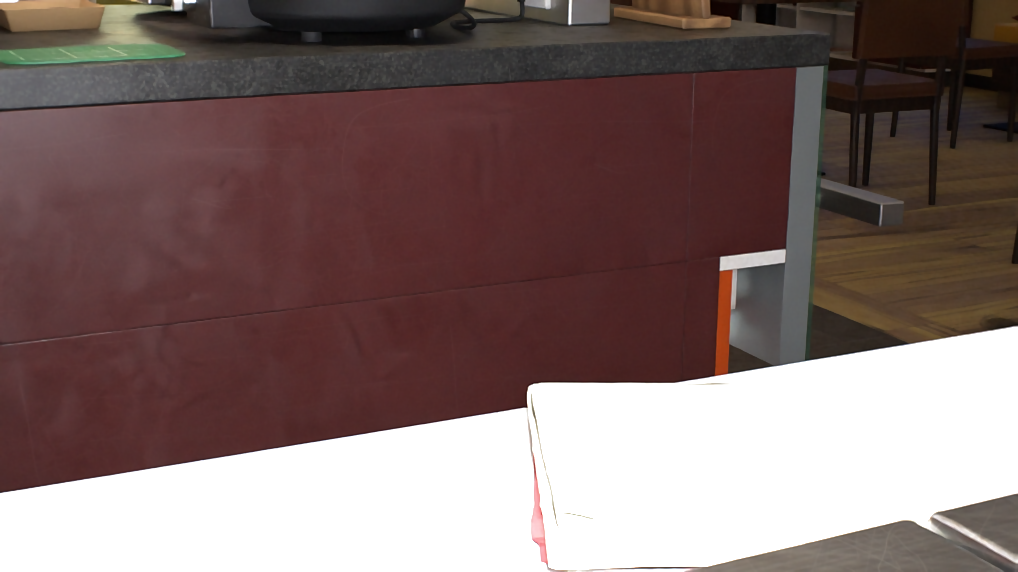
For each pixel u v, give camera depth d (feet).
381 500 1.466
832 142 21.538
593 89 5.245
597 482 1.376
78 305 4.596
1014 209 16.912
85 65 4.425
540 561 1.319
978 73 27.997
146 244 4.646
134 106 4.518
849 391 1.636
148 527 1.398
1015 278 13.788
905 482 1.419
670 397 1.596
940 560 0.998
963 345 1.992
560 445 1.446
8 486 4.640
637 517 1.324
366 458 1.576
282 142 4.766
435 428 1.667
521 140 5.165
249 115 4.693
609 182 5.375
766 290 5.992
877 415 1.648
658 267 5.572
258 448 5.004
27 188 4.434
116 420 4.748
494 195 5.172
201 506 1.448
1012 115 21.627
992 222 16.210
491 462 1.567
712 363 5.808
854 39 29.410
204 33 5.472
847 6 31.298
